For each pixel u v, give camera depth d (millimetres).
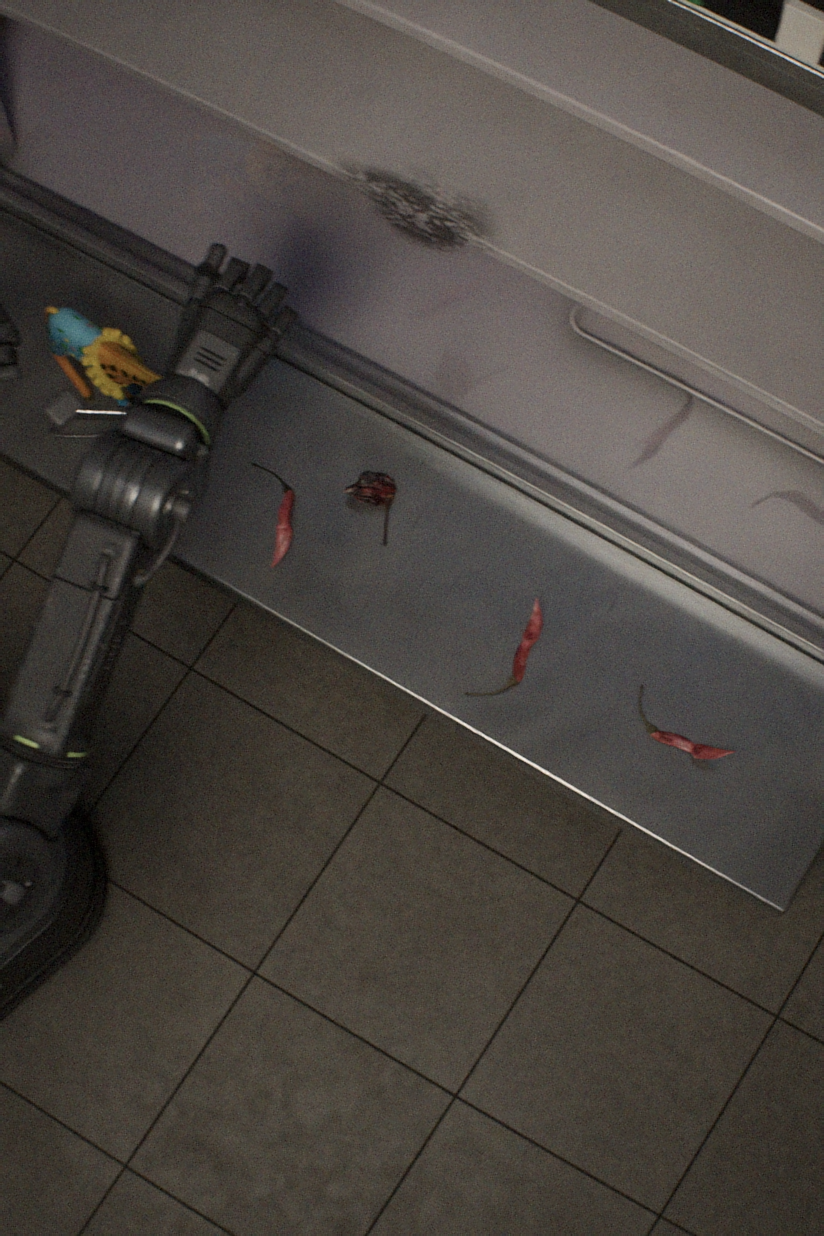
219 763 2203
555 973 2117
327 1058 2076
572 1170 2033
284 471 1539
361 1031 2088
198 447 1174
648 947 2129
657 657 1484
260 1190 2019
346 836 2173
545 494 1497
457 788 2196
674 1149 2042
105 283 1604
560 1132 2049
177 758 2204
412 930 2133
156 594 2280
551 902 2147
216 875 2153
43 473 1535
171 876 2151
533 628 1475
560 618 1495
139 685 2237
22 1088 2055
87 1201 2009
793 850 1427
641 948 2128
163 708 2227
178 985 2104
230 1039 2082
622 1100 2063
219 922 2132
